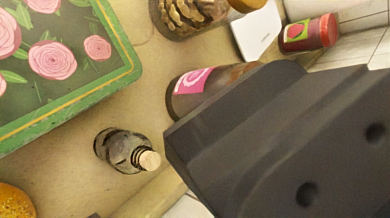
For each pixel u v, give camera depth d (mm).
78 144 213
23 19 131
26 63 133
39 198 193
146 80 262
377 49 434
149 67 265
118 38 171
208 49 334
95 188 226
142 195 248
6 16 126
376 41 482
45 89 140
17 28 129
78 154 214
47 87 140
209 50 336
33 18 134
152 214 217
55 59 143
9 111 128
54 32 142
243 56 373
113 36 169
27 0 132
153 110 270
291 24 469
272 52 471
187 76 257
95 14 159
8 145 129
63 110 148
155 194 240
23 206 168
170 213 224
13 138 130
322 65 468
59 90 145
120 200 245
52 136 198
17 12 129
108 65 167
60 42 144
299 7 470
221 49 355
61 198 205
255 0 194
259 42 401
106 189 233
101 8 162
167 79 284
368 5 571
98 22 161
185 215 213
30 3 133
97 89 162
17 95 130
